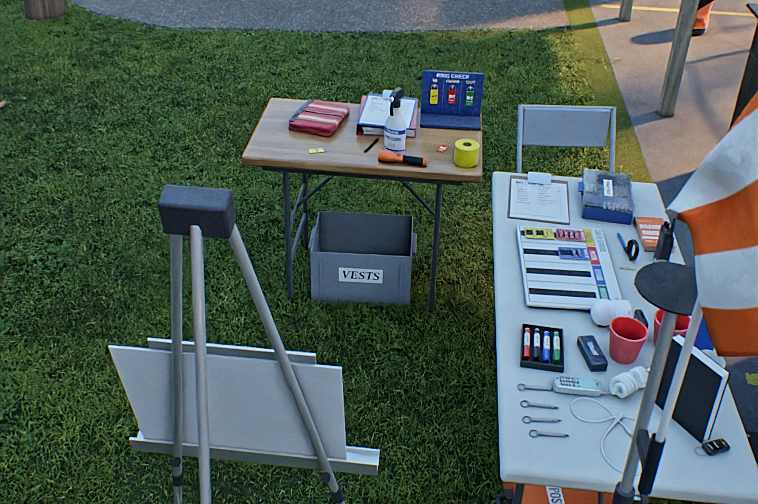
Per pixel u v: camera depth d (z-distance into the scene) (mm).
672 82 5465
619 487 1718
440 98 3659
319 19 7002
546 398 2261
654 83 6055
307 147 3440
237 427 1929
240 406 1862
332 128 3523
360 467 1987
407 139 3525
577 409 2230
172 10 7091
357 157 3379
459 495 2924
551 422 2188
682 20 5251
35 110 5400
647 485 1548
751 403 3347
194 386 1824
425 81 3623
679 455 2105
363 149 3439
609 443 2132
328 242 4035
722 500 2023
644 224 2970
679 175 4911
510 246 2871
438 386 3375
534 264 2748
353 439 3127
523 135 3759
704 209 1240
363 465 1979
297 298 3831
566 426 2177
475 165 3342
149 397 1878
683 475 2051
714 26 7128
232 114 5429
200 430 1531
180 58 6202
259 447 1985
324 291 3773
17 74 5875
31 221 4308
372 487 2942
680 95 5887
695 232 1258
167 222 1394
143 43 6434
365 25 6909
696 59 6475
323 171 3399
